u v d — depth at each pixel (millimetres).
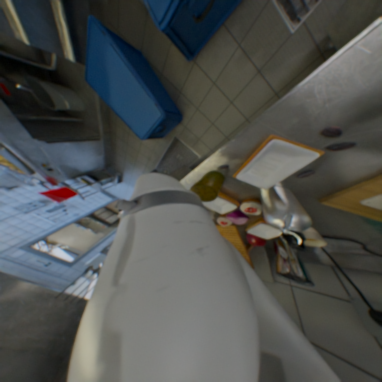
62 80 907
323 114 155
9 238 1949
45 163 1089
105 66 620
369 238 285
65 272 2099
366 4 289
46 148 980
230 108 763
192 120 913
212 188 220
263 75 603
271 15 474
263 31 508
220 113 806
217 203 383
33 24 501
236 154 244
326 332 289
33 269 1904
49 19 515
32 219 2215
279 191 246
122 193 2954
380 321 227
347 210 235
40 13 491
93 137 1214
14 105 912
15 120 713
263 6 466
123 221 63
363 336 257
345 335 271
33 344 943
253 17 491
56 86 847
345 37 370
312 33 471
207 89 732
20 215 2155
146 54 710
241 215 353
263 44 533
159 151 1311
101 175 1919
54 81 941
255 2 465
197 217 62
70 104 938
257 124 190
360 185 197
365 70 120
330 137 170
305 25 464
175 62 690
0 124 686
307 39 485
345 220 270
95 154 1435
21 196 2295
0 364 785
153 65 739
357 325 271
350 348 255
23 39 506
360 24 323
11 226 2028
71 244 4352
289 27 479
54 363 921
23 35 497
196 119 896
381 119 140
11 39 687
